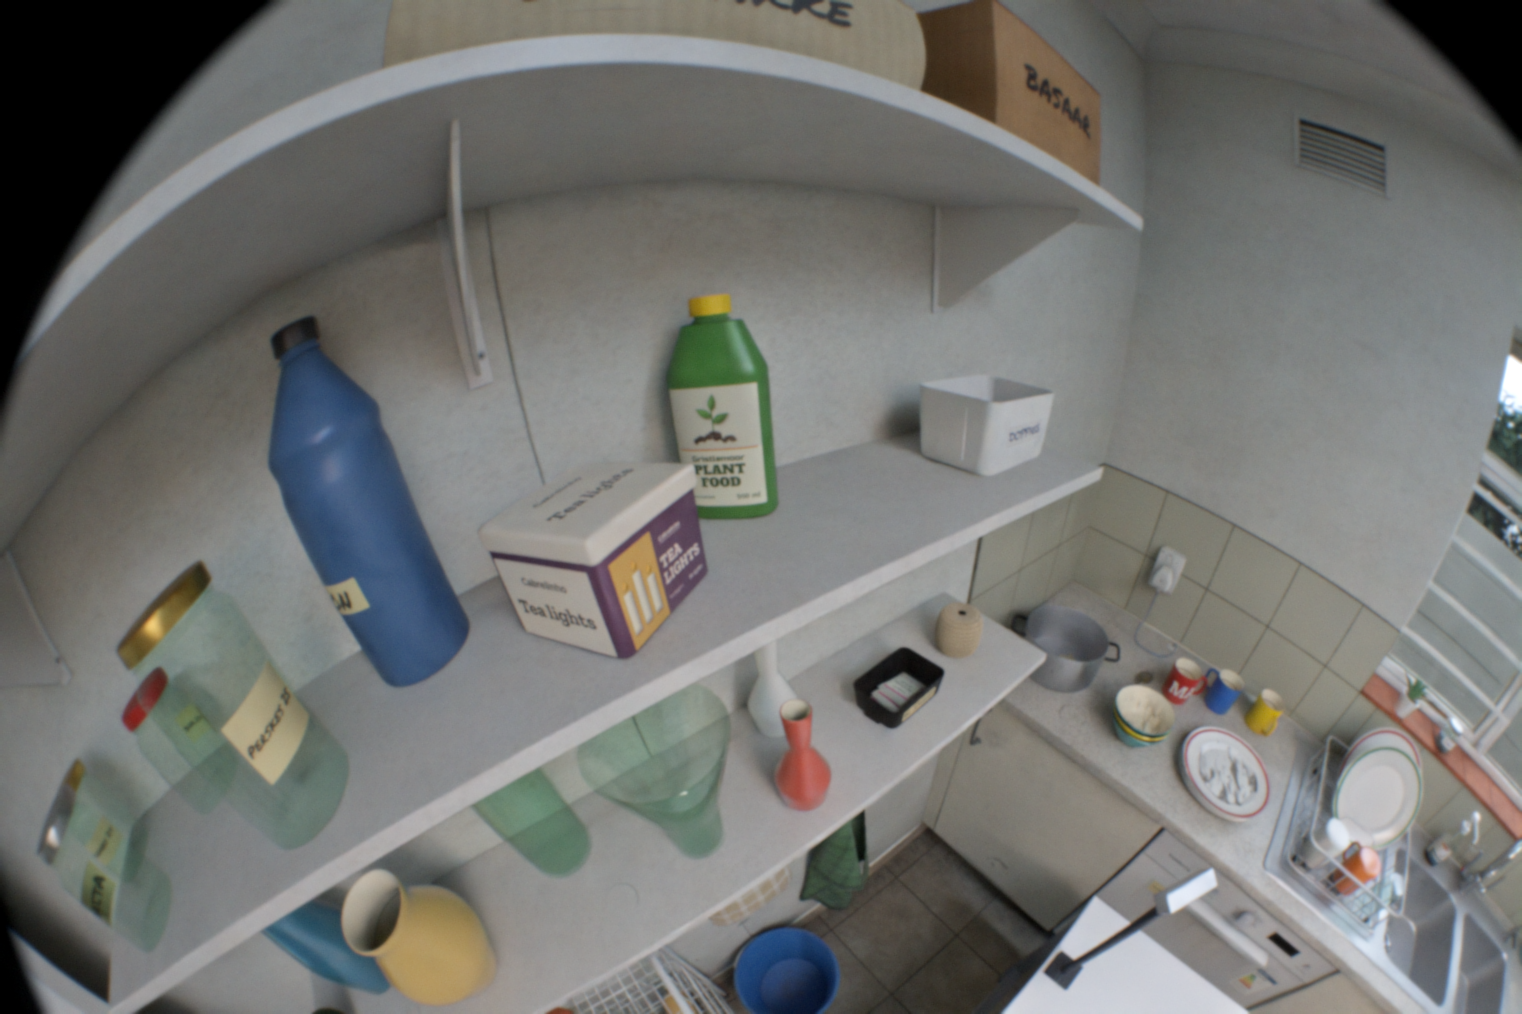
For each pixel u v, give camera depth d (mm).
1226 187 478
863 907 1558
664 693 293
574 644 302
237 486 173
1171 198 596
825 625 751
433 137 80
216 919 113
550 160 164
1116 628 1243
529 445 350
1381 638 661
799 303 431
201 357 97
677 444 394
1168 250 691
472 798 230
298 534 184
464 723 256
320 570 202
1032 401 483
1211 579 1030
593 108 115
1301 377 613
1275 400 693
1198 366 807
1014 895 1420
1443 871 491
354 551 207
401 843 205
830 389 521
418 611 262
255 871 150
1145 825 882
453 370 270
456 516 336
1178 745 933
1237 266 588
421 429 277
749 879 522
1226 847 732
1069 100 210
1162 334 834
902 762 640
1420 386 371
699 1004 1295
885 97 145
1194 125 416
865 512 439
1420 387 372
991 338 633
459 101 64
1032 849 1246
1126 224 330
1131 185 598
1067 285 667
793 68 115
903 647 743
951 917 1513
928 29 157
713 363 337
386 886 329
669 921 480
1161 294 775
